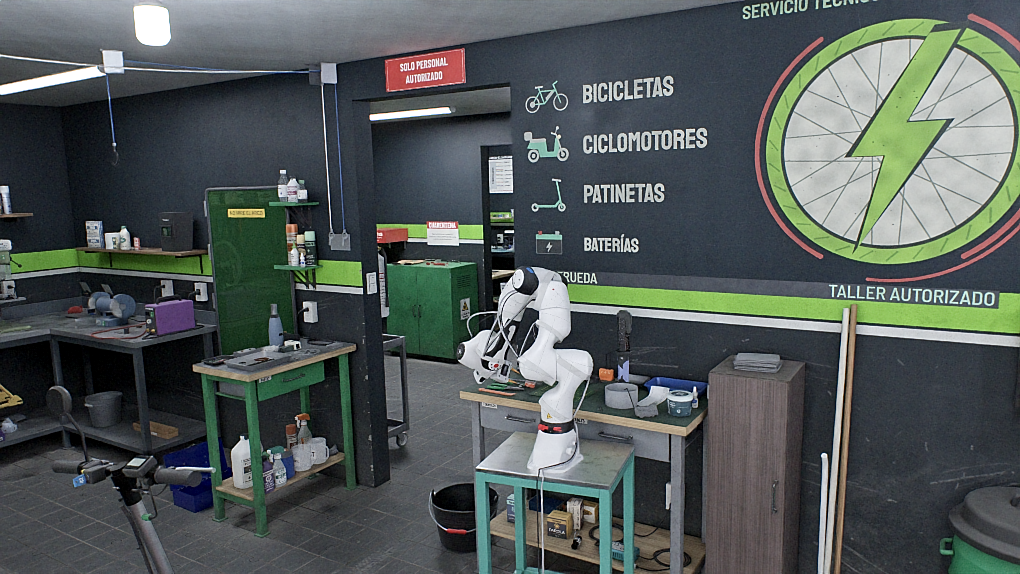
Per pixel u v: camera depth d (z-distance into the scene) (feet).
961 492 8.451
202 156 15.113
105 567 11.139
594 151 10.323
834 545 9.317
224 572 10.893
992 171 7.844
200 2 8.320
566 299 8.348
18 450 16.366
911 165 8.245
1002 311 7.980
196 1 8.271
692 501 10.291
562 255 10.851
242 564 11.111
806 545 9.511
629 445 8.700
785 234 9.093
